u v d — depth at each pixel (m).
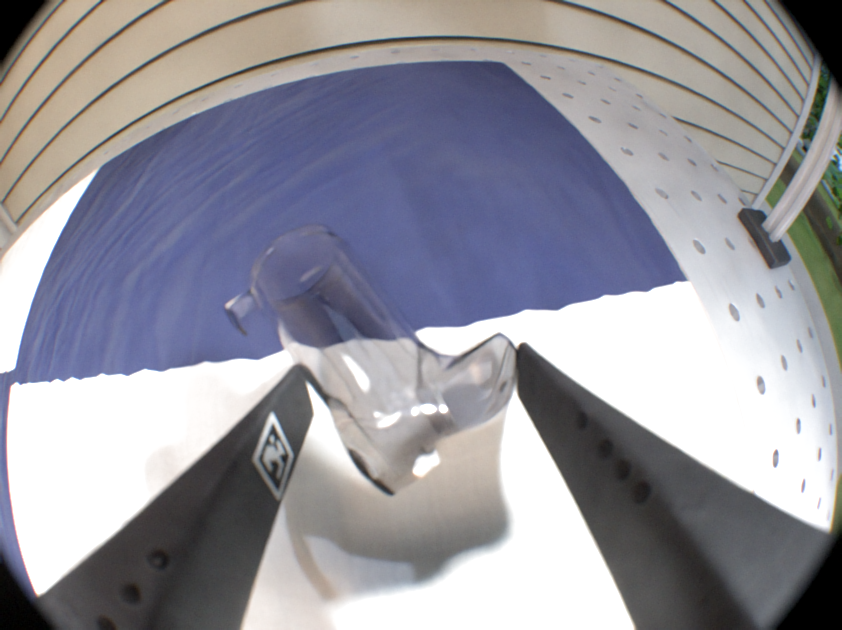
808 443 0.072
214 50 0.345
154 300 0.140
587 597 0.072
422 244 0.149
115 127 0.370
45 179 0.341
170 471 0.098
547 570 0.081
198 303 0.138
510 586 0.079
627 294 0.134
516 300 0.133
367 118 0.213
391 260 0.145
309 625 0.071
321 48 0.412
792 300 0.128
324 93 0.246
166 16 0.238
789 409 0.090
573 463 0.062
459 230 0.153
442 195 0.166
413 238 0.151
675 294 0.133
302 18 0.348
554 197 0.165
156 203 0.184
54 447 0.091
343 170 0.180
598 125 0.218
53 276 0.162
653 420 0.104
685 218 0.163
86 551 0.064
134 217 0.180
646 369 0.115
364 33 0.396
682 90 0.471
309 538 0.090
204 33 0.309
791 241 1.257
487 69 0.272
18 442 0.082
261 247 0.153
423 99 0.228
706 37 0.295
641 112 0.249
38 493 0.069
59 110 0.240
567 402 0.067
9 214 0.308
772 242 0.143
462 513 0.094
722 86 0.408
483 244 0.148
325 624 0.072
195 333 0.130
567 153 0.189
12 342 0.127
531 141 0.195
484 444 0.106
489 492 0.097
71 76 0.202
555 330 0.126
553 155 0.187
